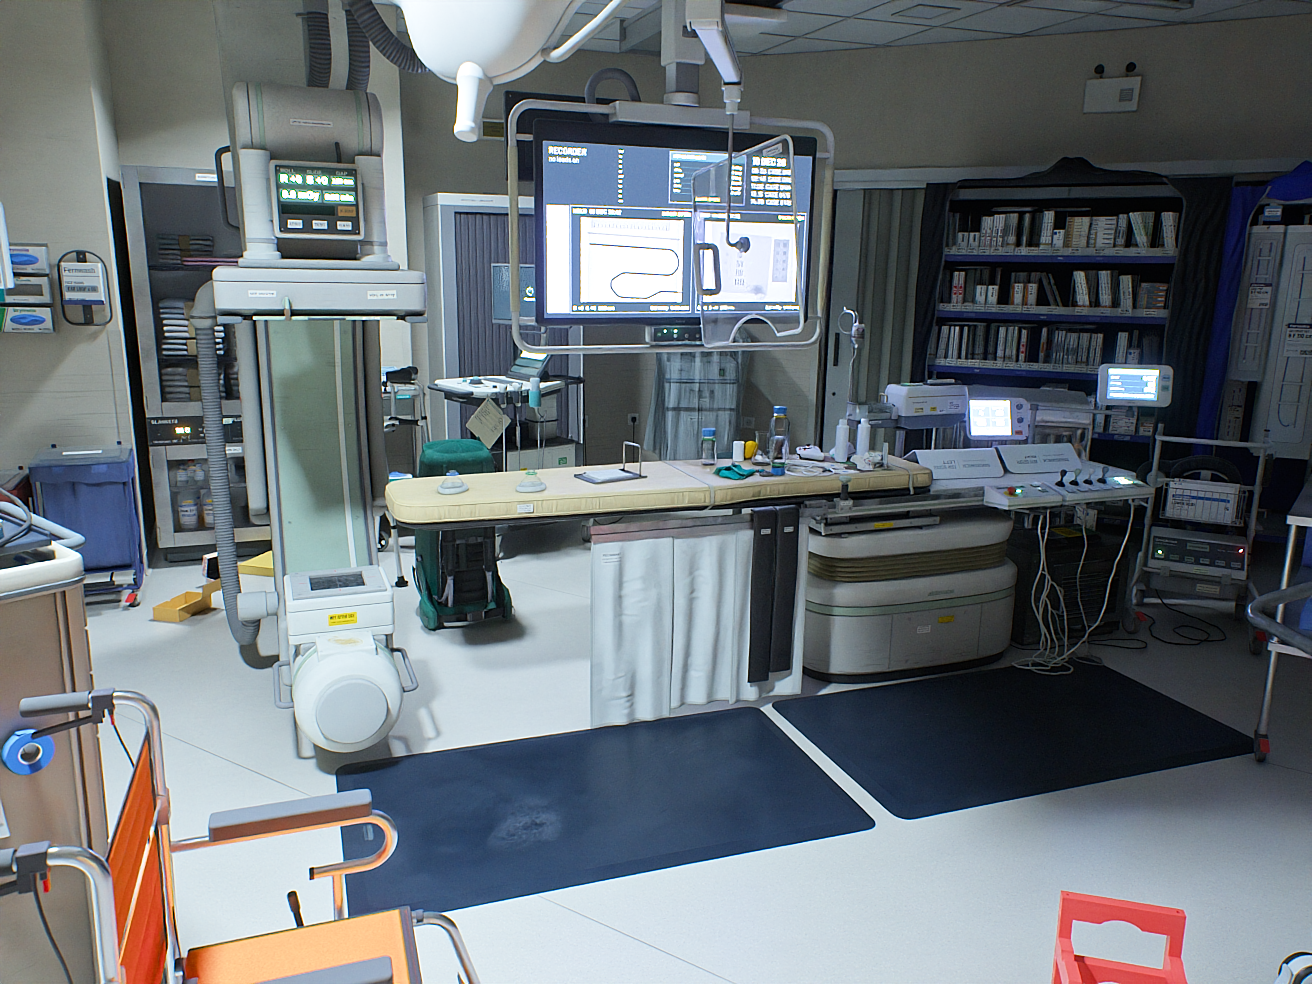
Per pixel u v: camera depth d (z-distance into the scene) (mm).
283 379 4067
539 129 4206
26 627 1757
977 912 2705
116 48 5474
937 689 4049
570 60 7012
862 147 6956
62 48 4703
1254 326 5658
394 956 1761
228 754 3466
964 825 3111
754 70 7146
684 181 4484
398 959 1757
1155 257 5713
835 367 7390
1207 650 4558
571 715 3786
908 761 3468
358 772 3332
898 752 3529
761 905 2710
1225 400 6098
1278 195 5419
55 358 4951
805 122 4663
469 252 6442
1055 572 4490
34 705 1625
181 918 2632
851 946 2560
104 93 5193
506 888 2747
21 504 1958
